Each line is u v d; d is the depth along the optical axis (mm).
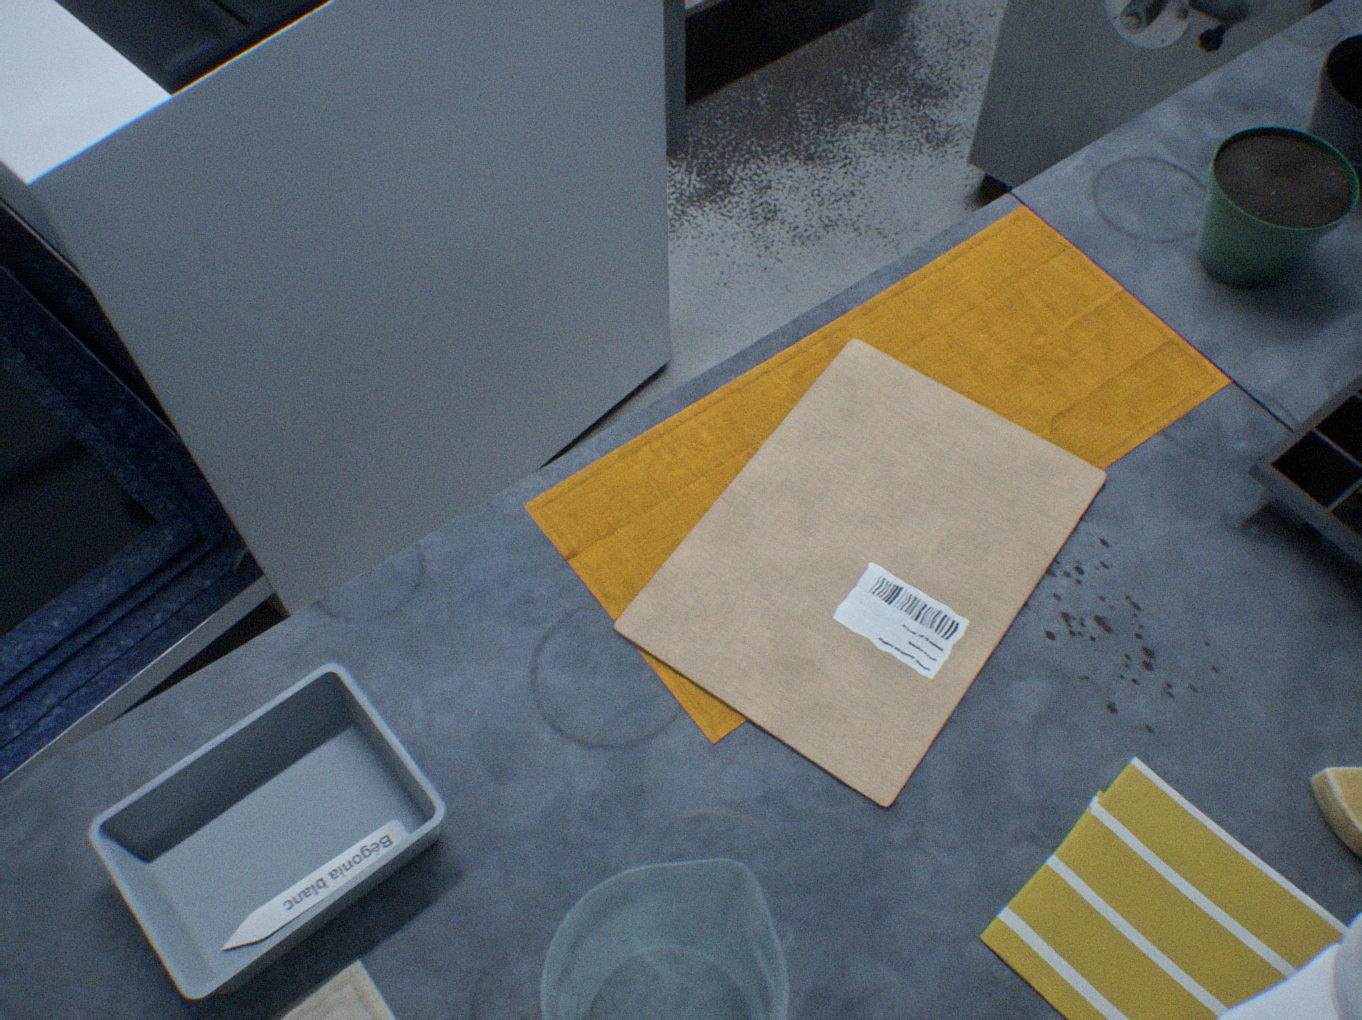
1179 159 1065
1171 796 788
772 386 946
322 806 784
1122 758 802
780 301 2146
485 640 843
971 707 819
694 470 909
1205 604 857
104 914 753
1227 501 897
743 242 2212
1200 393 943
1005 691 825
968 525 881
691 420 930
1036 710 818
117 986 733
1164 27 1737
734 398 940
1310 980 558
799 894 759
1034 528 880
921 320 977
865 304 985
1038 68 1933
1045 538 877
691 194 2269
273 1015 724
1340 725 813
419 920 752
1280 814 784
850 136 2342
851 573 863
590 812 784
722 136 2342
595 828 779
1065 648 840
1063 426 928
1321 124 1020
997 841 776
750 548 872
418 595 859
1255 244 943
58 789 791
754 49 2460
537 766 799
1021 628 847
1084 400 940
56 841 775
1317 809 786
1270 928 747
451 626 848
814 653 833
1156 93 1829
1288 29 1147
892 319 978
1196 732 811
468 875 765
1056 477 901
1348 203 936
